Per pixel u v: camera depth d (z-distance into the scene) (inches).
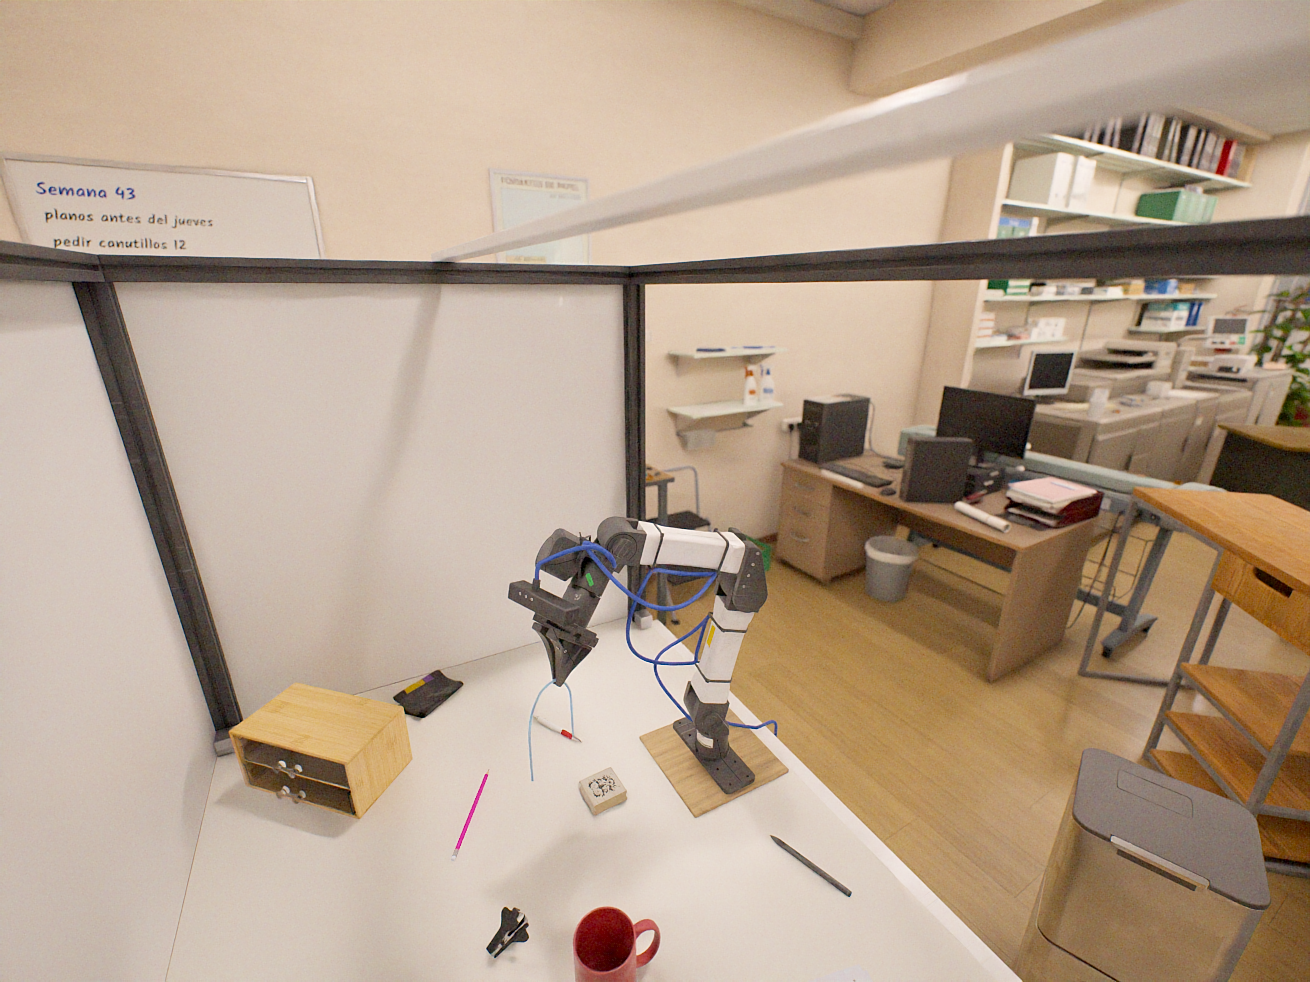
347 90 88.90
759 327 143.81
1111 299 218.49
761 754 44.55
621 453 57.43
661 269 45.83
